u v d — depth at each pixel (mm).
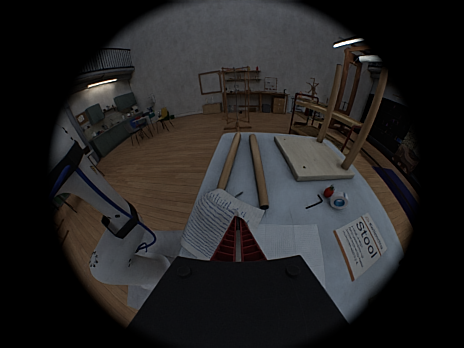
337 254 165
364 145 2147
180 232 387
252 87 3684
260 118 3353
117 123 2987
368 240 155
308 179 338
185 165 1681
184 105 4369
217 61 2974
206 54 2746
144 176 1564
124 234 126
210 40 2312
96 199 78
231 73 3327
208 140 2276
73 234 591
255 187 341
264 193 293
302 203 284
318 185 325
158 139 2759
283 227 242
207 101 4084
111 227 121
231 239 103
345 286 104
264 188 305
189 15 1380
